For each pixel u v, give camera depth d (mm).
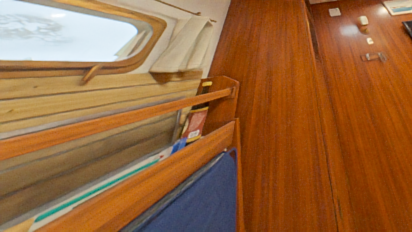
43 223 238
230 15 968
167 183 311
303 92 606
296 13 902
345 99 1004
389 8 1460
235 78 683
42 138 213
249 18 927
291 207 415
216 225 341
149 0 552
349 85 1058
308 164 467
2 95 269
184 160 352
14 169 257
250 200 434
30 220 226
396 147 821
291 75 658
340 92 1036
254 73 687
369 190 734
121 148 390
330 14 1496
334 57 1210
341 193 502
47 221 241
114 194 242
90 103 360
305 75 650
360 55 1182
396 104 949
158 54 536
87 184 312
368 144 844
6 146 190
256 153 501
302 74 655
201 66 610
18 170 259
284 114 564
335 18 1474
